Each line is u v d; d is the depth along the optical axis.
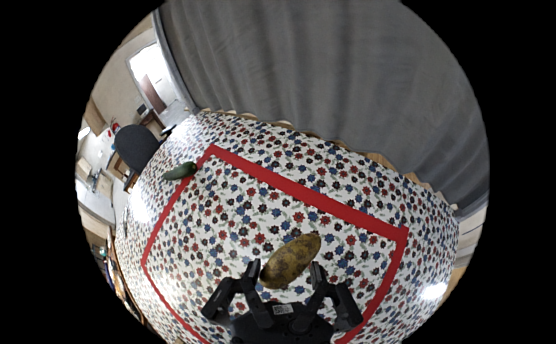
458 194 0.135
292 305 0.073
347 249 0.228
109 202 1.145
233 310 0.164
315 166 0.346
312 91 0.296
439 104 0.094
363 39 0.119
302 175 0.336
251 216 0.292
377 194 0.281
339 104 0.281
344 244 0.235
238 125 0.480
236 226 0.282
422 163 0.244
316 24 0.133
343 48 0.158
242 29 0.180
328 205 0.287
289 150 0.383
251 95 0.386
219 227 0.282
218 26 0.186
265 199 0.312
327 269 0.212
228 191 0.333
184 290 0.178
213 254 0.245
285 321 0.054
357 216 0.263
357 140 0.322
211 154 0.415
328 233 0.254
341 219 0.266
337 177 0.322
